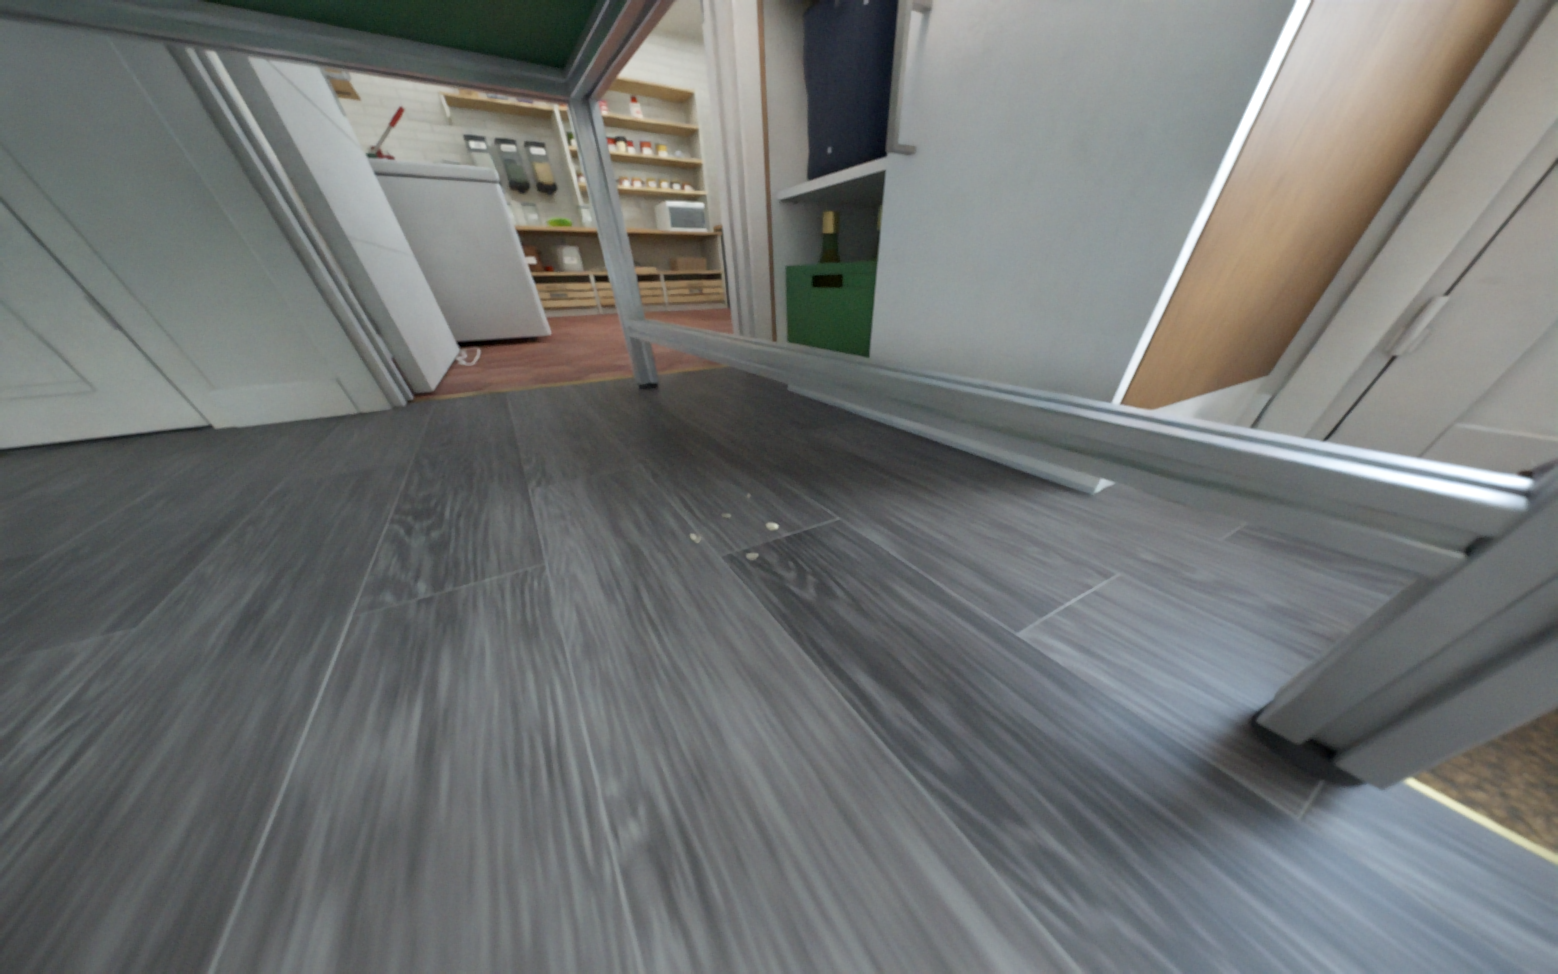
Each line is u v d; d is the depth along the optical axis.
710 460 0.693
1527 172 0.469
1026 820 0.229
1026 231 0.465
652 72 3.489
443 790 0.248
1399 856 0.212
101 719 0.293
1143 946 0.185
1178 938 0.188
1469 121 0.481
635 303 1.030
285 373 0.907
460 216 1.735
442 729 0.282
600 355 1.701
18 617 0.386
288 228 0.810
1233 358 0.558
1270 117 0.331
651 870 0.212
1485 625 0.185
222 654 0.343
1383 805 0.232
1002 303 0.514
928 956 0.184
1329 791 0.239
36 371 0.754
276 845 0.225
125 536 0.510
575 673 0.320
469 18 0.624
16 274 0.697
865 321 0.771
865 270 0.729
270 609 0.390
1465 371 0.540
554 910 0.199
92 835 0.230
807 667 0.321
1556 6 0.425
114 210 0.712
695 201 4.101
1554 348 0.497
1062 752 0.261
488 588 0.411
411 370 1.105
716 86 1.049
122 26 0.557
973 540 0.471
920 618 0.365
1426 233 0.524
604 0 0.572
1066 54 0.387
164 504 0.585
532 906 0.201
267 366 0.889
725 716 0.287
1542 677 0.171
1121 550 0.449
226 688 0.314
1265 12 0.294
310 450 0.768
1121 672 0.312
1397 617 0.197
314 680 0.319
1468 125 0.481
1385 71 0.378
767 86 0.750
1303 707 0.237
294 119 0.887
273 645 0.350
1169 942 0.186
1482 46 0.447
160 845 0.226
